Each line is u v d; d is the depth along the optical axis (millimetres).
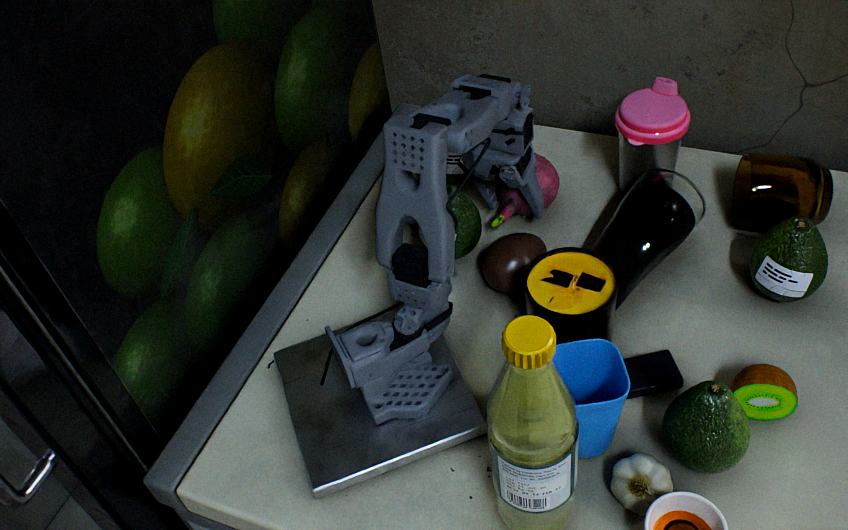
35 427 649
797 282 762
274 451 763
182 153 737
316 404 774
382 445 735
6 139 561
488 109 712
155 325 753
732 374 761
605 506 688
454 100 727
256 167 851
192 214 769
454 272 890
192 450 773
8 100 555
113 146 657
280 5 832
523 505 623
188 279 784
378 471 727
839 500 666
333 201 993
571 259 767
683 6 949
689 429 651
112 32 630
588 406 642
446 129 647
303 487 734
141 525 802
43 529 1258
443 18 1092
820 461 691
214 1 735
